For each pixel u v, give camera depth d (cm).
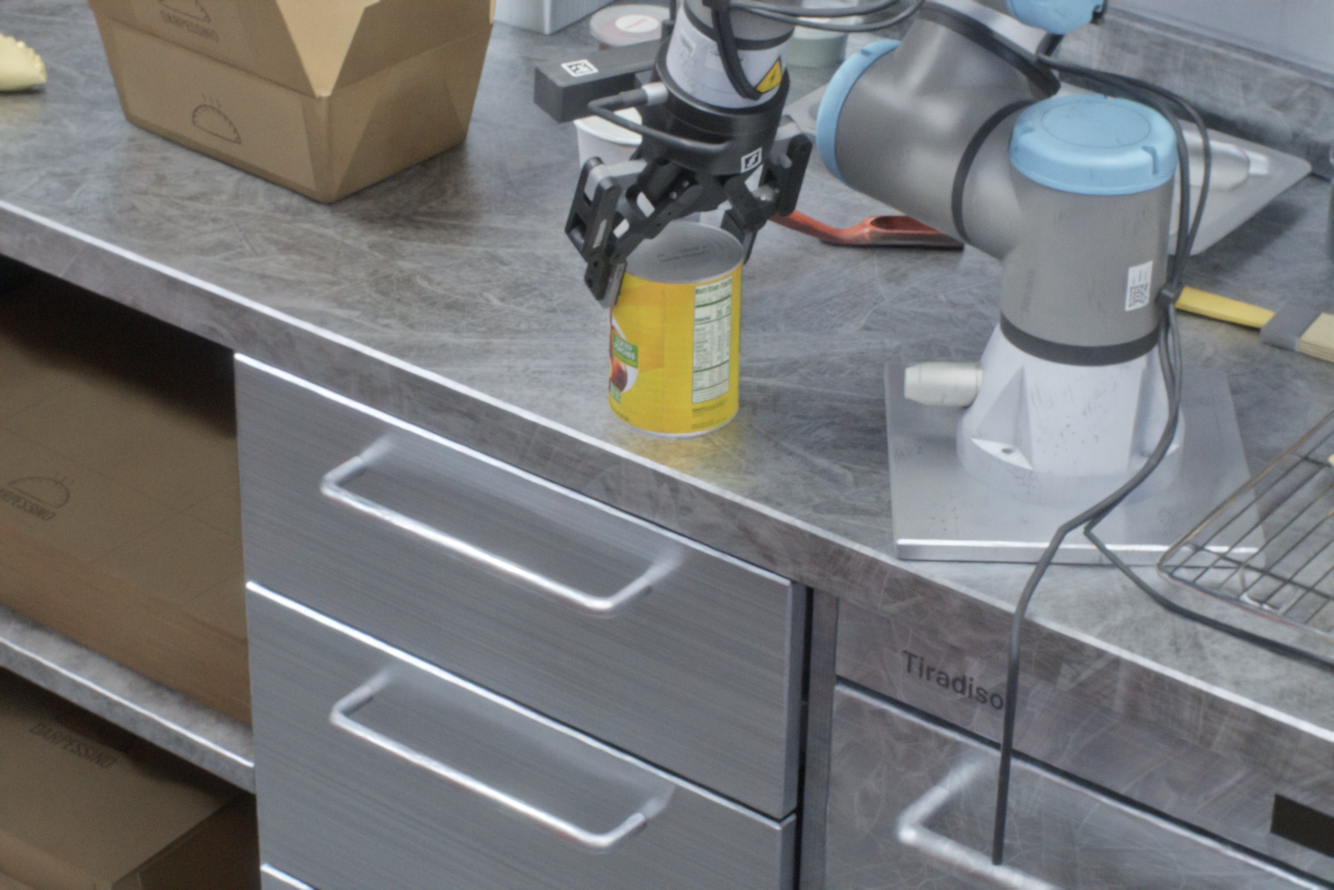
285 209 230.3
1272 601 191.5
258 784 239.2
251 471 226.2
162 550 250.6
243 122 232.0
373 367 214.5
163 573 248.0
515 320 217.7
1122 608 190.7
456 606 219.1
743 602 203.5
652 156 196.0
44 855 271.8
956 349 215.4
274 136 230.5
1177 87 241.2
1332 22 234.1
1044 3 182.2
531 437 208.4
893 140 198.7
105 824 274.8
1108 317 193.1
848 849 207.7
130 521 253.9
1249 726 183.7
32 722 286.5
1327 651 187.3
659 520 204.6
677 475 202.4
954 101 197.3
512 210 230.6
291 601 229.4
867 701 201.9
